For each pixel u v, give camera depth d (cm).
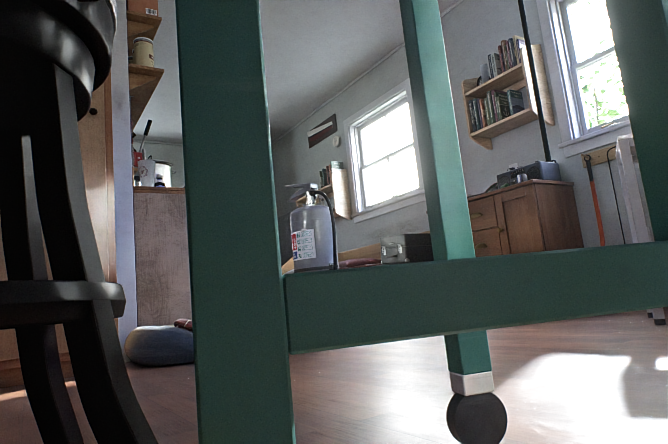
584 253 25.6
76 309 43.4
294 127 610.2
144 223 246.0
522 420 68.6
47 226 46.4
